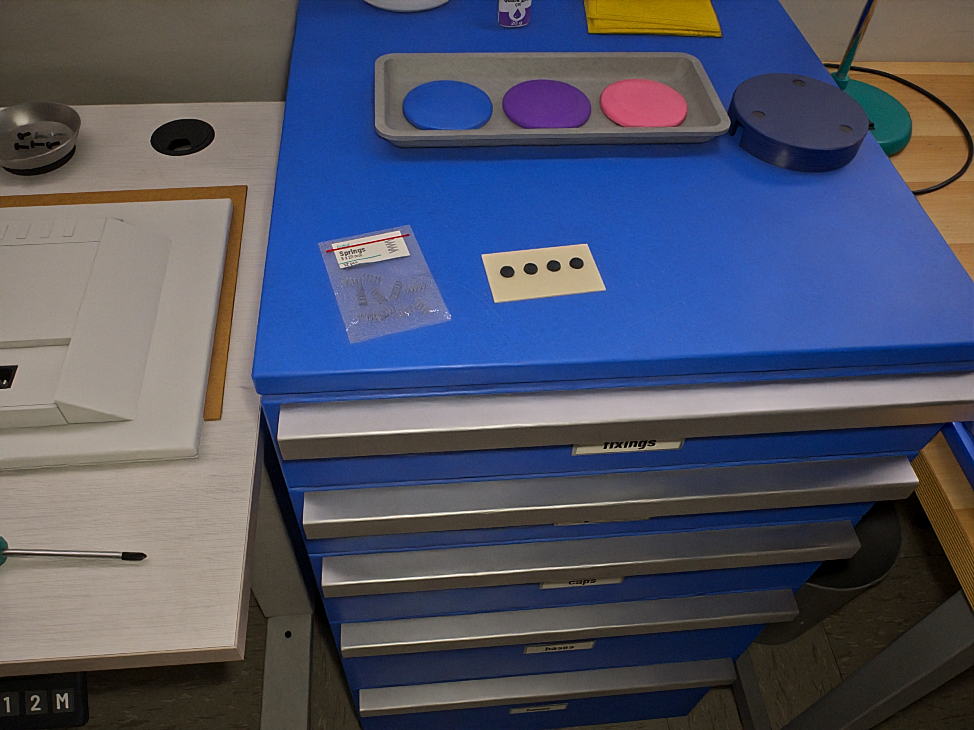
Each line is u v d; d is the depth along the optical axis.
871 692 0.748
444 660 0.868
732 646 0.932
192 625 0.519
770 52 0.723
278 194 0.558
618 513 0.573
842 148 0.593
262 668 1.218
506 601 0.751
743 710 1.078
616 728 1.186
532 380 0.482
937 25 0.972
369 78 0.661
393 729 1.075
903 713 1.218
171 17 0.874
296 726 1.135
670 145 0.620
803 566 0.757
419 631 0.754
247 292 0.715
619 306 0.503
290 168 0.578
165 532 0.560
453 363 0.467
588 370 0.480
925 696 1.236
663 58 0.670
